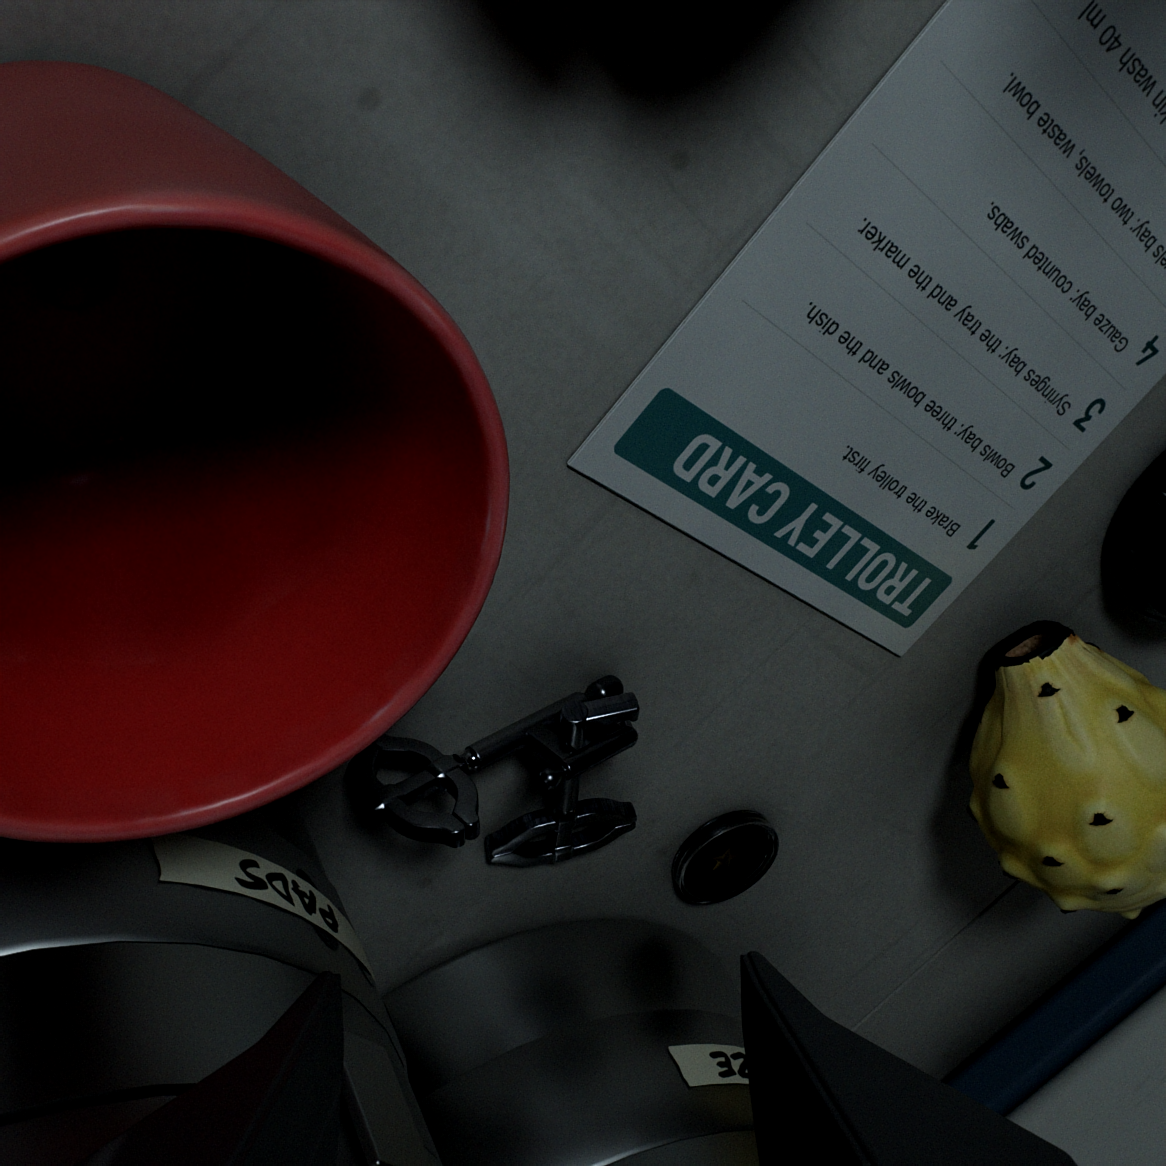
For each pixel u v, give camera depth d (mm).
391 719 257
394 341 243
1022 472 438
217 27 275
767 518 406
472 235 321
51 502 292
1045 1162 159
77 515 292
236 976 292
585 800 435
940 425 412
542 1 297
